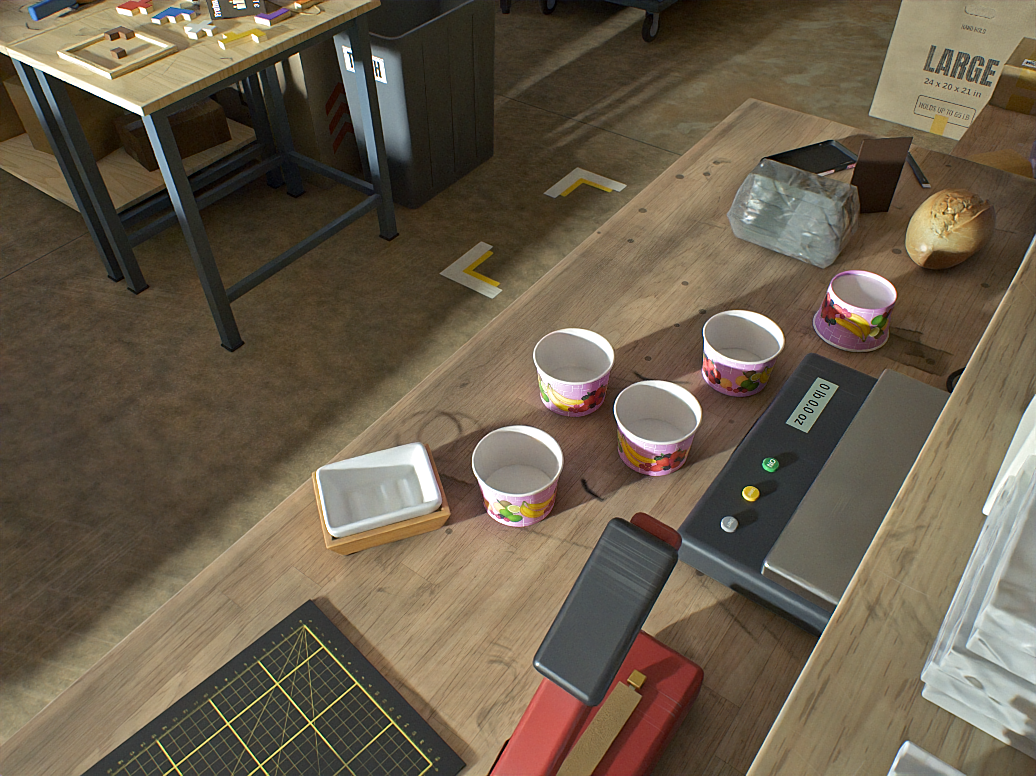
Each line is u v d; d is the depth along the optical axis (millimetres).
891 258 1169
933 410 869
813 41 3779
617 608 495
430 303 2535
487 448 878
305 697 738
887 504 786
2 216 2915
